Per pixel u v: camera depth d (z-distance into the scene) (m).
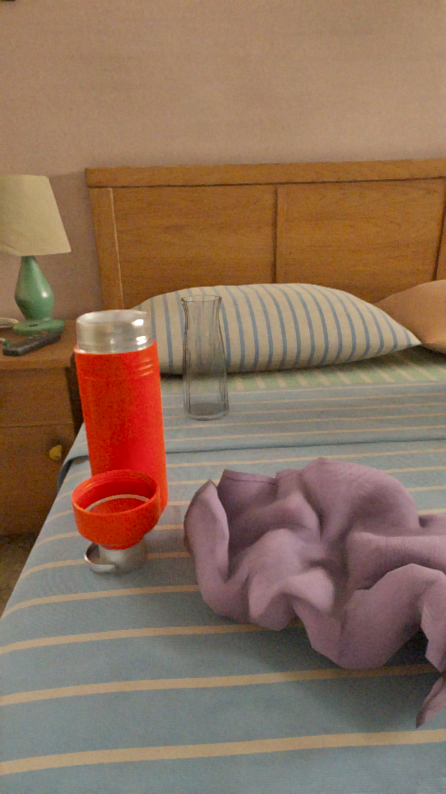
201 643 0.415
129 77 1.268
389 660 0.396
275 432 0.795
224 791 0.312
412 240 1.422
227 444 0.758
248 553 0.429
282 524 0.474
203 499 0.451
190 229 1.369
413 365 1.128
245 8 1.236
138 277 1.404
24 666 0.400
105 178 1.304
